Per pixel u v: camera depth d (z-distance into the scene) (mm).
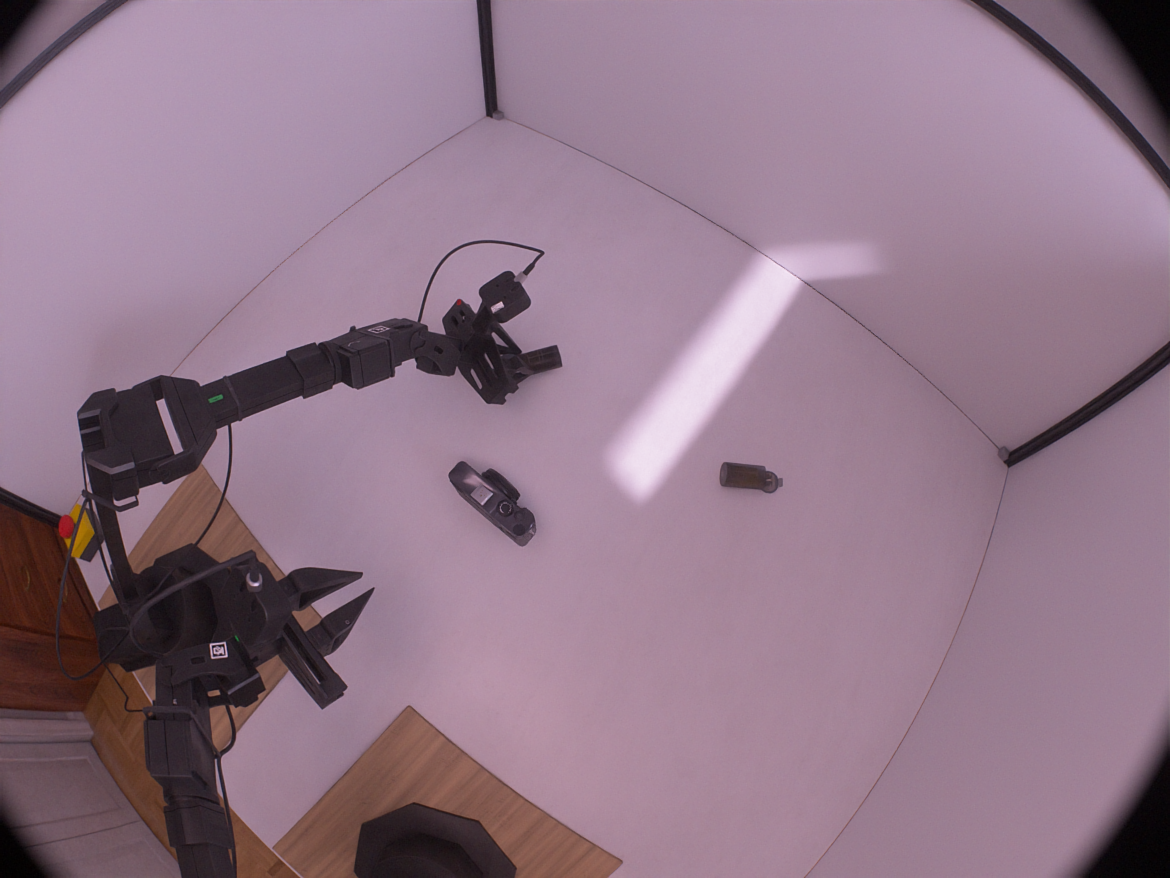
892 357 772
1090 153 268
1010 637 454
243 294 780
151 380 356
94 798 781
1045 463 578
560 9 658
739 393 732
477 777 518
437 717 554
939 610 605
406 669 575
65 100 269
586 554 639
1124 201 261
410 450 686
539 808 510
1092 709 232
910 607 609
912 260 623
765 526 657
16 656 698
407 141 866
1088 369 457
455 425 701
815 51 476
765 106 604
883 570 632
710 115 682
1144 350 341
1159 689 150
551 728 554
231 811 1019
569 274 806
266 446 681
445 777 516
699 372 743
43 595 920
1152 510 273
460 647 590
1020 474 646
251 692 315
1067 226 367
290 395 438
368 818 484
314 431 692
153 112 408
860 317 786
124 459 291
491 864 463
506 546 641
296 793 494
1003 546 595
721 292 803
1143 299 307
